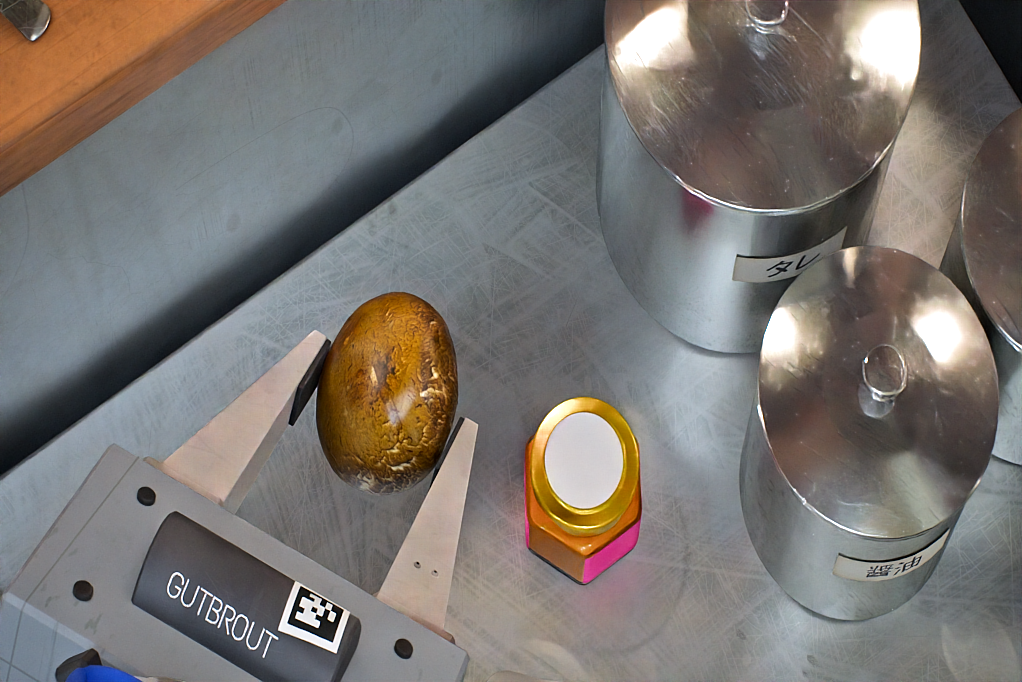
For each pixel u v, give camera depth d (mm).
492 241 1220
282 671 670
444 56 1182
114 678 626
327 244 1219
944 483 1063
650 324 1206
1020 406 1131
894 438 1067
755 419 1103
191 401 1189
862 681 1147
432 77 1190
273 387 801
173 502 715
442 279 1213
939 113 1248
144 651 663
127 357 1198
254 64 1071
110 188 1069
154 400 1189
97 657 640
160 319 1191
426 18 1142
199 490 741
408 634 710
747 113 1080
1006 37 1510
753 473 1125
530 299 1210
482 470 1179
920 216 1228
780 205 1069
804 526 1085
